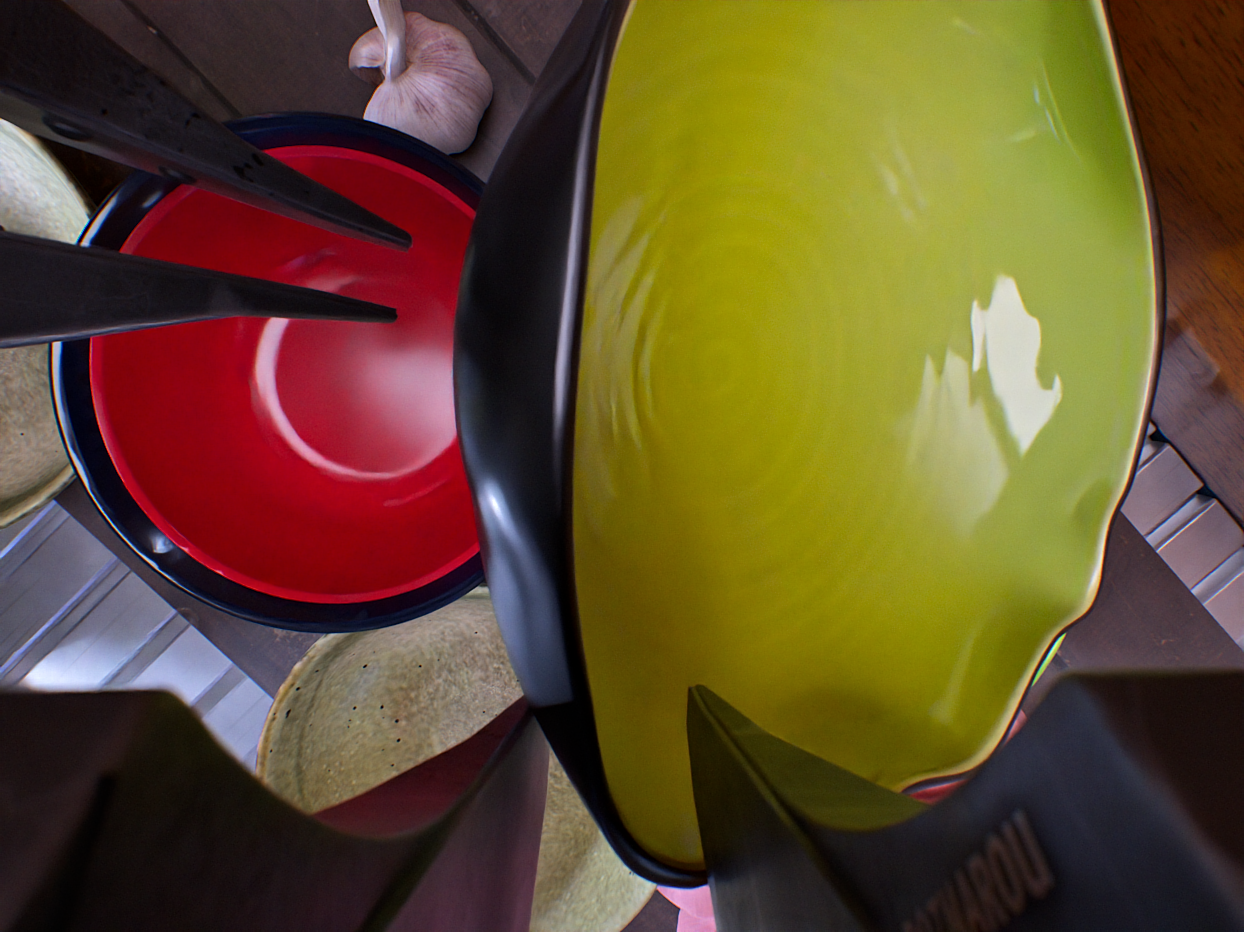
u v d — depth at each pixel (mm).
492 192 92
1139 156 167
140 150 111
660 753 146
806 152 177
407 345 323
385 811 69
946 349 210
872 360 208
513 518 94
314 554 301
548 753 134
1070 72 166
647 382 173
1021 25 162
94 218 247
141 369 280
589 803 105
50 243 101
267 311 129
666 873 114
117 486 266
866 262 199
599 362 159
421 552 298
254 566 283
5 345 142
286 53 322
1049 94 174
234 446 314
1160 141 229
